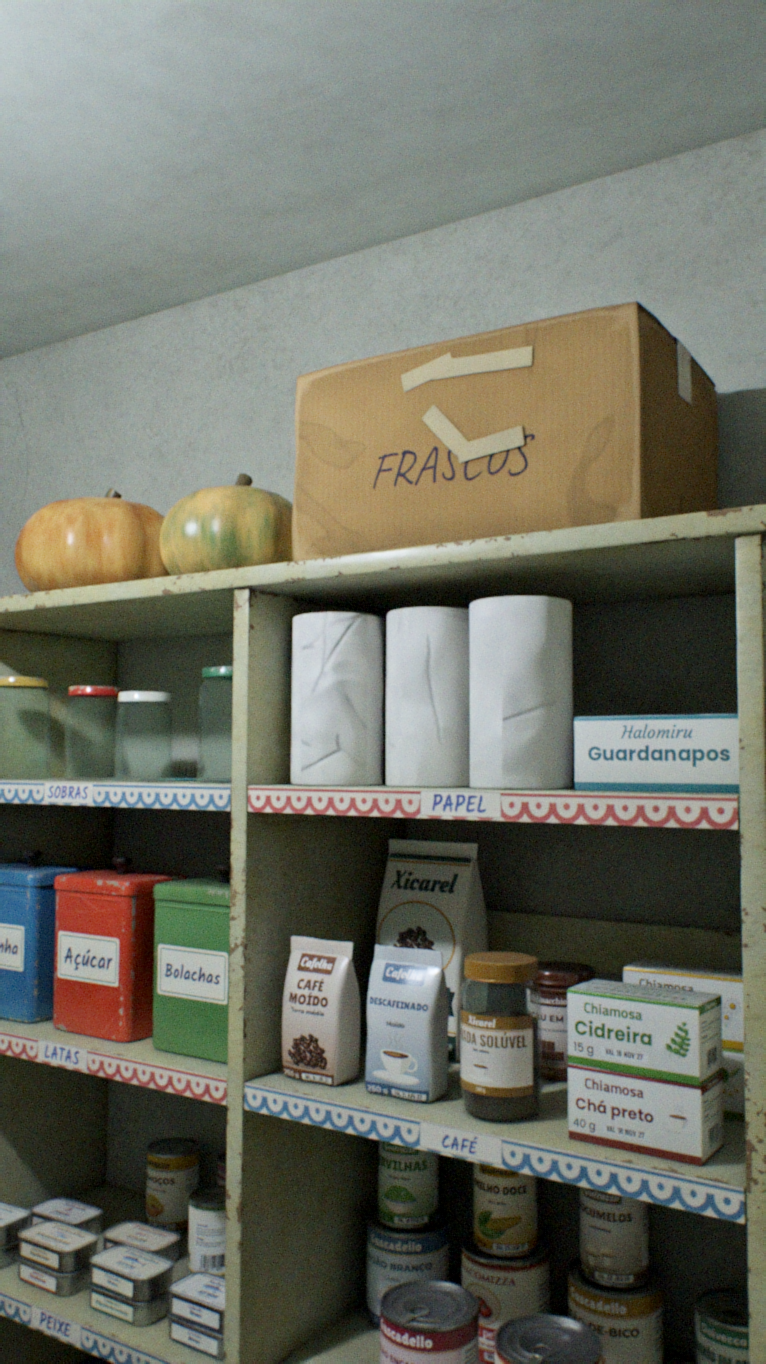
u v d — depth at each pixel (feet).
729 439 4.227
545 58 3.810
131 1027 4.491
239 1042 3.968
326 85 3.968
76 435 6.284
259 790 3.992
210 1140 5.437
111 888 4.545
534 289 4.727
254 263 5.389
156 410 5.942
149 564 5.016
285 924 4.182
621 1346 3.775
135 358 6.055
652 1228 4.212
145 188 4.688
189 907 4.310
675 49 3.759
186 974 4.299
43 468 6.425
